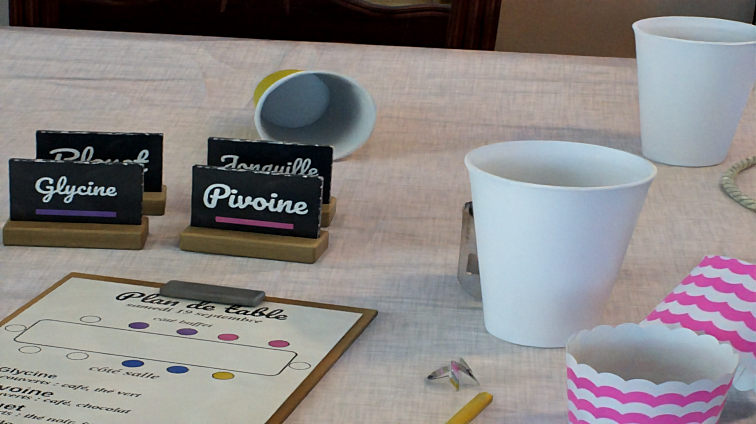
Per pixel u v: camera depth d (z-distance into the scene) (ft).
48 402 2.671
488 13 5.747
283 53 4.745
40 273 3.239
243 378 2.788
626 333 2.702
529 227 2.867
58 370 2.787
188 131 4.194
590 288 2.944
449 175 3.944
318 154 3.534
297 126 4.258
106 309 3.045
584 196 2.822
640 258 3.465
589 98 4.558
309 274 3.296
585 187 2.815
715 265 2.773
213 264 3.325
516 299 2.956
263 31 5.854
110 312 3.032
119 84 4.525
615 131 4.349
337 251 3.426
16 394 2.693
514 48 10.341
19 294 3.133
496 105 4.492
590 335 2.676
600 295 2.971
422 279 3.297
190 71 4.621
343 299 3.180
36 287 3.170
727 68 3.943
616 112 4.480
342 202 3.724
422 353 2.955
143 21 5.832
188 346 2.903
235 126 4.254
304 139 4.155
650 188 3.916
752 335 2.697
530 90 4.590
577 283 2.926
